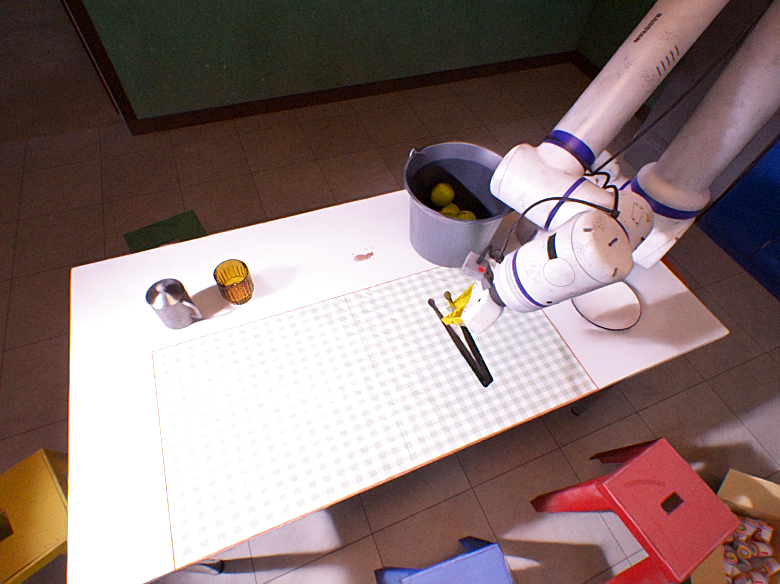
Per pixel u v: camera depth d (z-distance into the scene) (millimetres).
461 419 954
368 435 921
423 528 1483
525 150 685
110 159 2488
